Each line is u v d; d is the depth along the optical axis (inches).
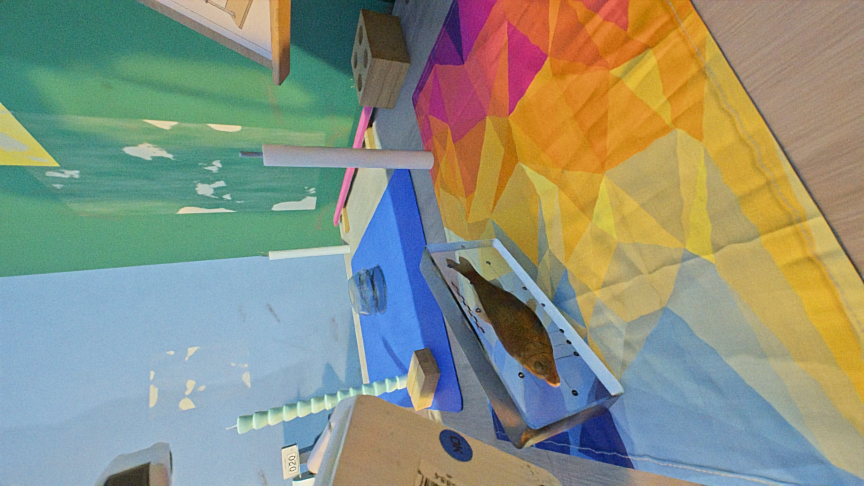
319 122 29.72
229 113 26.57
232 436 44.95
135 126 25.68
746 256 6.06
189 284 49.28
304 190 39.33
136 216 36.49
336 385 51.85
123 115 24.56
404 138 20.54
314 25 21.65
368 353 33.33
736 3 5.96
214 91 24.44
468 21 13.30
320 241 54.33
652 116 7.33
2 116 22.50
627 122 7.84
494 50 12.00
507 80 11.51
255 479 44.27
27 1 17.15
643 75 7.43
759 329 5.98
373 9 21.56
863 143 4.82
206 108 25.64
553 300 10.39
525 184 11.09
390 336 26.15
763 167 5.76
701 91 6.48
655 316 7.61
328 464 3.57
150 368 44.26
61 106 22.82
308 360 51.62
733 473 6.51
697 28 6.46
